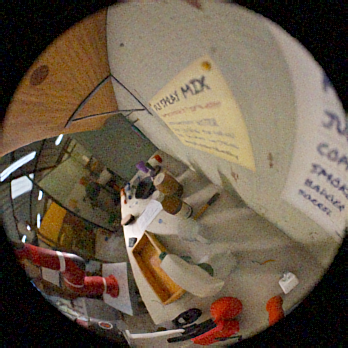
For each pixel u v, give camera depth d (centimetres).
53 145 206.3
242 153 12.4
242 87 5.3
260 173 12.1
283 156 6.8
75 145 293.2
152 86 13.6
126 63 10.4
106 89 23.1
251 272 16.3
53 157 235.4
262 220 23.6
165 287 25.3
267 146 7.9
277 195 11.5
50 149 199.4
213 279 9.4
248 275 16.2
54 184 156.3
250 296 10.8
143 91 17.2
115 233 230.9
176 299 20.1
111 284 39.2
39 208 220.4
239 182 20.8
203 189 44.9
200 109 11.6
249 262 18.7
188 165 54.8
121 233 215.0
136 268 38.4
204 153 23.8
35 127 5.9
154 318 15.2
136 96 22.0
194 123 15.7
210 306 14.2
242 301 10.8
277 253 14.8
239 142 11.2
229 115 9.0
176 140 32.3
